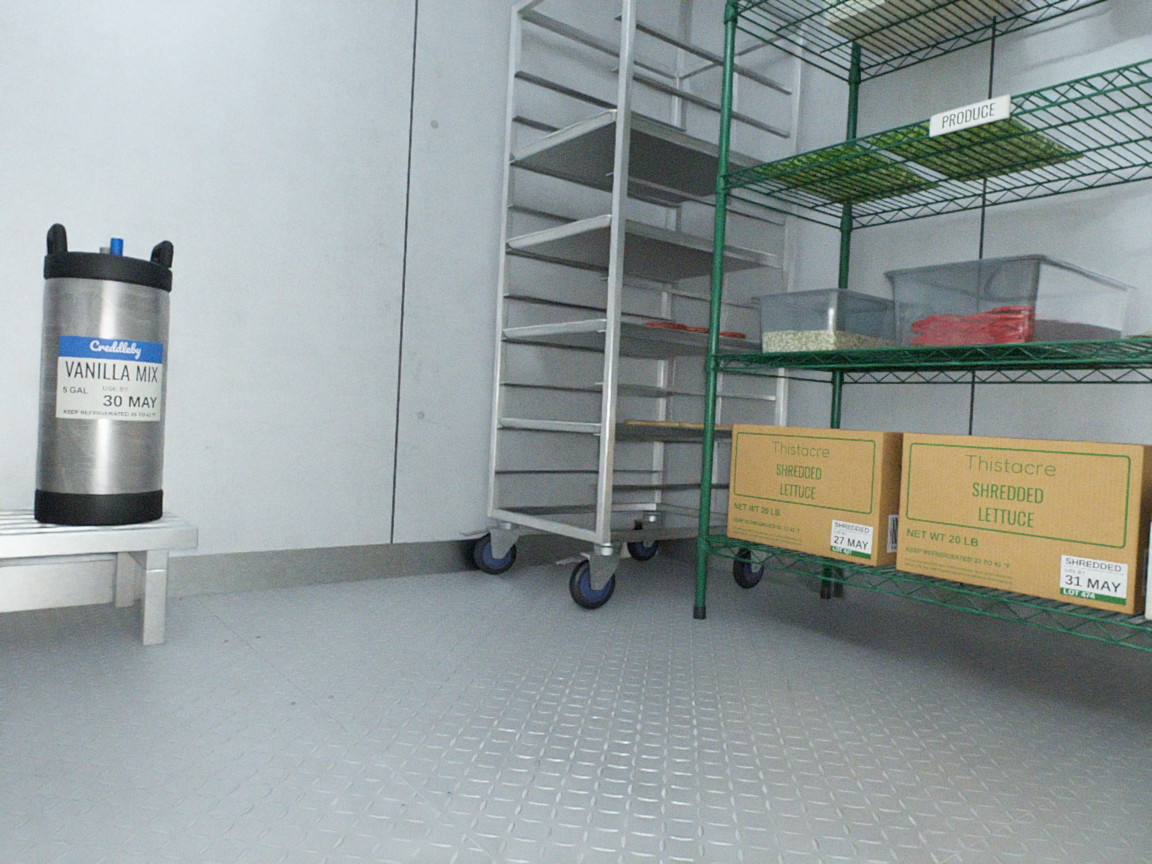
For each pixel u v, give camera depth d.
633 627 1.819
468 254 2.317
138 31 1.792
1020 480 1.417
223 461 1.940
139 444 1.553
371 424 2.162
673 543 2.754
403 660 1.499
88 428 1.497
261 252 1.972
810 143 2.365
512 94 2.300
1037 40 1.873
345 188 2.091
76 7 1.720
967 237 1.990
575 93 2.413
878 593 2.144
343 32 2.070
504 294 2.302
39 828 0.864
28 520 1.553
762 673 1.530
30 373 1.700
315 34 2.027
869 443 1.633
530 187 2.434
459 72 2.274
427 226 2.235
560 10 2.472
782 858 0.879
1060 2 1.813
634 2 1.914
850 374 2.237
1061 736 1.282
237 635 1.605
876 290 2.182
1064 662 1.710
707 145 2.134
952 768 1.138
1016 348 1.504
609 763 1.098
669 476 2.787
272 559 2.014
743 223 2.558
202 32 1.871
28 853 0.817
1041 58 1.865
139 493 1.559
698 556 1.926
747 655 1.644
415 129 2.201
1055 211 1.832
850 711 1.348
